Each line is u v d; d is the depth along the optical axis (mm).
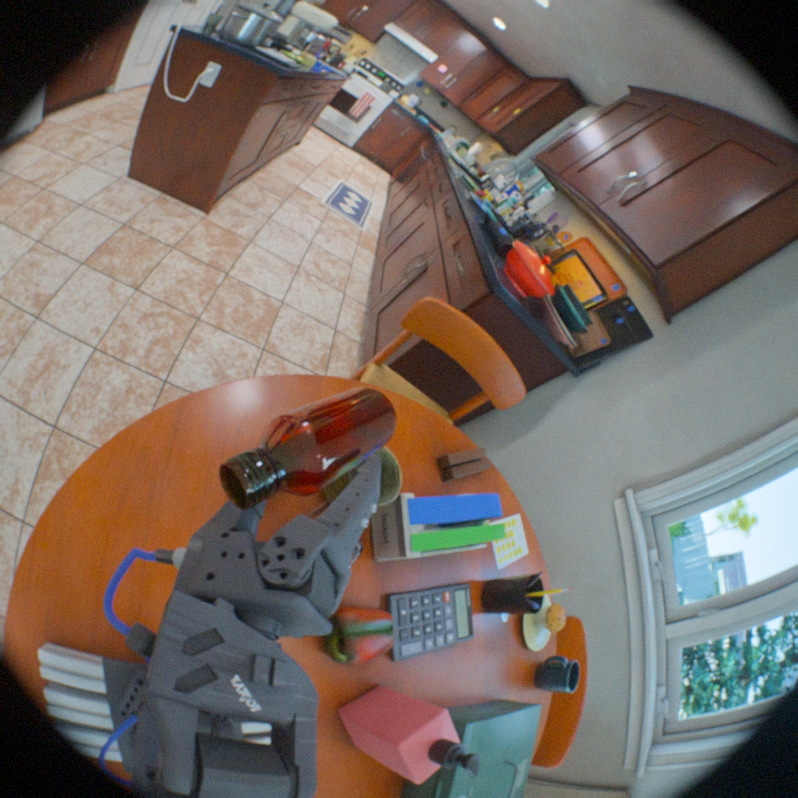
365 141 3067
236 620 78
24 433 446
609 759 399
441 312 877
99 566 172
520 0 834
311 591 94
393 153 3229
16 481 383
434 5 1548
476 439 1591
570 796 336
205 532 114
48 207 569
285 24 802
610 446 1020
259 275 1402
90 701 77
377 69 2467
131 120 985
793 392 464
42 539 134
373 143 3097
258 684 65
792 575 328
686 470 748
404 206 2157
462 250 1173
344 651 260
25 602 88
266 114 992
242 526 127
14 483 375
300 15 762
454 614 424
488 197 1778
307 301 1566
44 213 555
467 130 3311
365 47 2212
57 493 165
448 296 1135
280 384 424
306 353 1424
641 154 875
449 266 1204
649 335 1002
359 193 2611
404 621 368
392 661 337
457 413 1183
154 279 974
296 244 1692
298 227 1772
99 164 799
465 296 1035
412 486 515
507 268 971
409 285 1452
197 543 107
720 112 459
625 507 876
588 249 1381
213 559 93
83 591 146
